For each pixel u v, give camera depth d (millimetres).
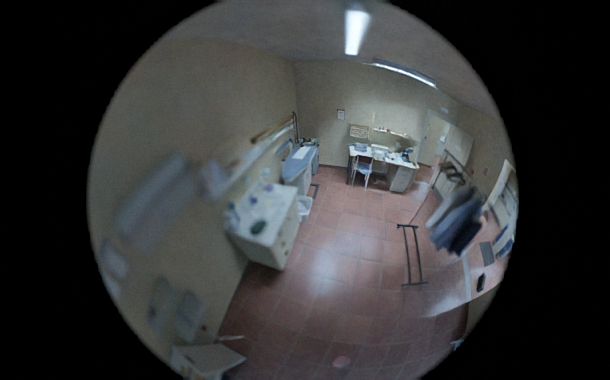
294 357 818
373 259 1769
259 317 1249
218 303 1086
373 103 2162
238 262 1545
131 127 216
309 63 1875
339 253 1917
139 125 272
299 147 2531
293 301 1437
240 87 1019
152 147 430
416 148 2428
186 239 801
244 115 1249
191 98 580
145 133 341
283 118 2199
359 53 1093
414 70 930
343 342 942
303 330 1128
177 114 531
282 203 1528
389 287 1396
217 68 636
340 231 2200
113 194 181
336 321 1187
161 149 505
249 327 1121
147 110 282
